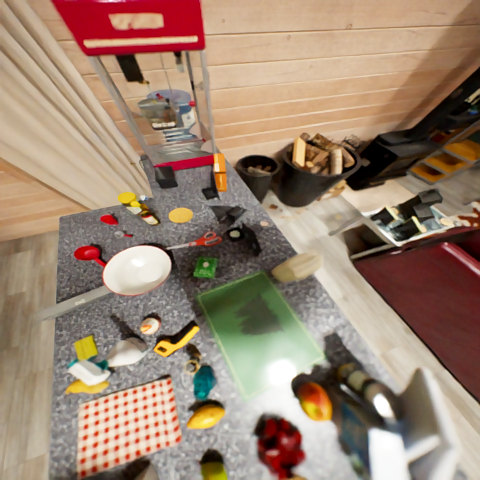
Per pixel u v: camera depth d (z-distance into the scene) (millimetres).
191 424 458
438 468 244
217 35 834
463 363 1116
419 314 1242
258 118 1314
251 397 382
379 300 1526
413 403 293
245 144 1512
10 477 968
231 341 437
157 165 725
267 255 573
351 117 1589
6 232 1642
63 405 507
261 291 505
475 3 1031
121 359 475
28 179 1208
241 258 565
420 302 1188
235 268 546
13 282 1540
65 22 337
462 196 2251
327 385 399
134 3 340
